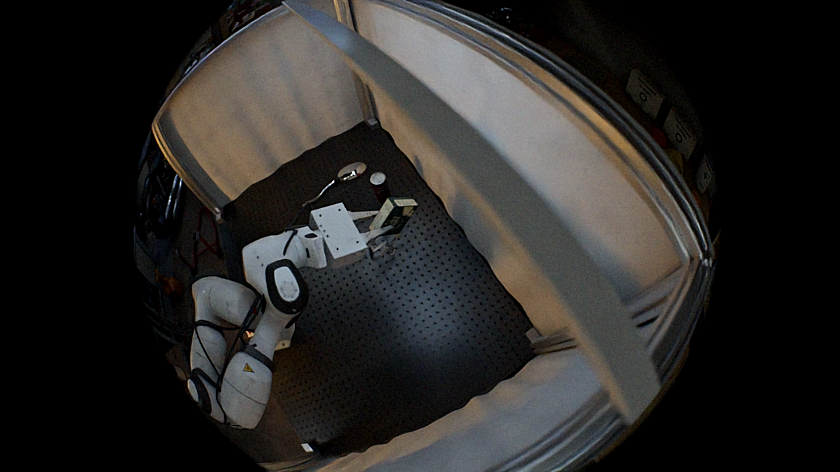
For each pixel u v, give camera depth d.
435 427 0.626
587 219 0.414
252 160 1.075
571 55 0.656
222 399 0.348
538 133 0.421
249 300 0.574
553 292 0.152
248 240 1.050
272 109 0.963
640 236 0.311
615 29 0.480
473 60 0.451
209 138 0.842
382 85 0.240
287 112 1.024
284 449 1.181
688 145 0.421
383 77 0.246
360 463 0.483
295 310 0.527
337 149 1.229
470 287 0.927
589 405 0.148
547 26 0.737
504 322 0.866
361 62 0.264
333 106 1.131
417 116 0.217
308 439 0.685
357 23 0.814
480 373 0.797
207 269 1.829
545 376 0.520
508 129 0.483
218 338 0.506
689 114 0.386
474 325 0.869
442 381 0.793
